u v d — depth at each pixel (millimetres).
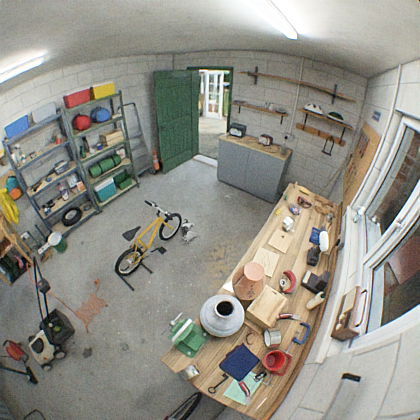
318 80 1725
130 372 1140
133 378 1097
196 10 627
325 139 2162
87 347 1234
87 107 2058
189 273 2034
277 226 1397
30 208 1862
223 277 2004
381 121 850
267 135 2618
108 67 1946
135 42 1306
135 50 1778
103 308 1609
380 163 864
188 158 4021
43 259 1899
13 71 469
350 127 1684
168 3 496
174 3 505
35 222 2001
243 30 1020
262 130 2738
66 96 1500
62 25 354
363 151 1129
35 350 837
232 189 3262
